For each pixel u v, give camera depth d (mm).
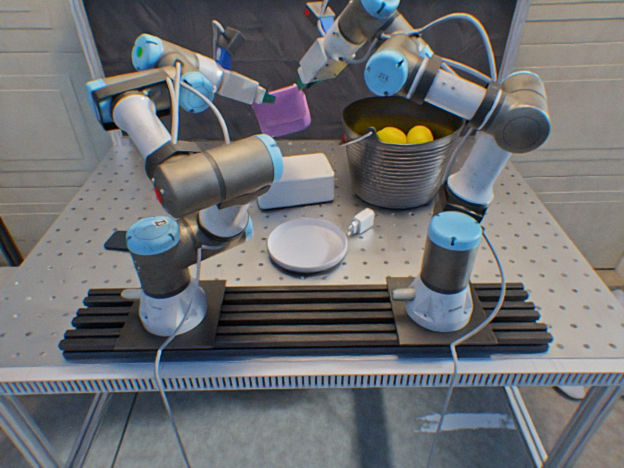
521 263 1069
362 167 1198
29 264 1084
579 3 1462
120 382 839
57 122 1659
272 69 1483
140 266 769
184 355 860
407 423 1562
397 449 1490
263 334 861
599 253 2112
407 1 1365
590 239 2056
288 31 1406
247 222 811
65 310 963
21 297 996
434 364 846
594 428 1027
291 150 1556
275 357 858
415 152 1105
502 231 1170
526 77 718
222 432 1543
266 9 1376
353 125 1322
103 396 1416
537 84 702
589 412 997
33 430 1053
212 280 965
